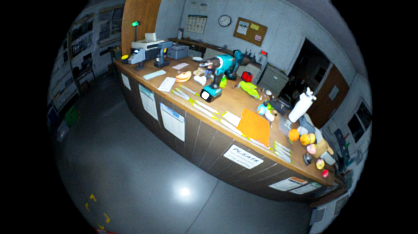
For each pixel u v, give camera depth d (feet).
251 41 5.576
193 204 2.583
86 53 3.077
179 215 2.162
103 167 2.191
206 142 2.021
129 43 2.488
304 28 2.867
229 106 1.757
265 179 1.862
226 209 2.598
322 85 4.021
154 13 2.365
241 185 2.698
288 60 4.982
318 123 5.332
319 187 1.054
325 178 0.870
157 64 2.164
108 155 2.654
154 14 2.407
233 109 1.726
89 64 3.607
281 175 1.520
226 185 3.313
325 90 3.932
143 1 1.506
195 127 1.897
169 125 2.429
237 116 1.626
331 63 2.742
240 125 1.423
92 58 4.182
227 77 2.499
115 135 3.394
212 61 1.166
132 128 3.969
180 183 3.043
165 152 3.733
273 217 2.197
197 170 3.551
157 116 2.538
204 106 1.581
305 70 11.212
